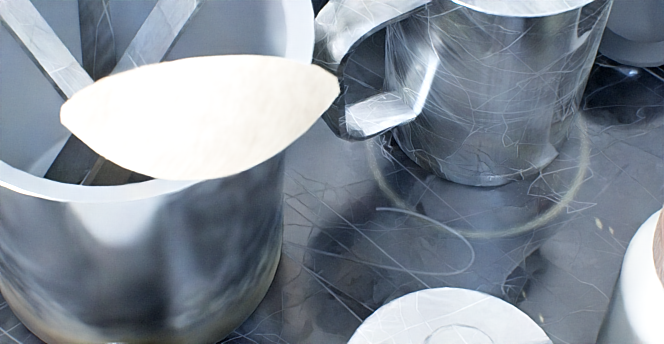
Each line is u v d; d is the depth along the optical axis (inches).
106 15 23.48
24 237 22.18
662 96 27.77
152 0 24.68
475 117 25.02
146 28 23.16
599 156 27.12
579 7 23.02
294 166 26.88
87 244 21.75
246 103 15.11
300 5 21.93
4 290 24.83
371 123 25.41
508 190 26.74
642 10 27.69
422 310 22.22
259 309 25.53
